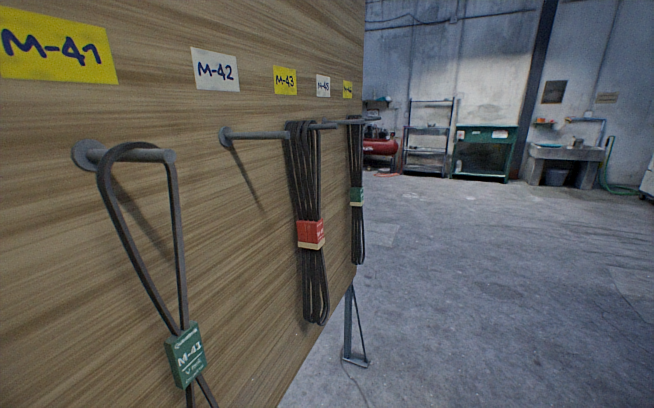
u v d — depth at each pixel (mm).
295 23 563
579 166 4309
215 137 411
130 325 329
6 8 209
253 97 476
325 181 808
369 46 5179
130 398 341
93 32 260
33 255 242
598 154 3936
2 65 211
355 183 954
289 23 544
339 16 750
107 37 271
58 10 236
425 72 4950
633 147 4176
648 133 4065
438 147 5253
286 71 555
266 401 655
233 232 474
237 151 457
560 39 4123
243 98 454
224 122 423
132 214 315
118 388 326
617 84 4033
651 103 3957
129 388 338
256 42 465
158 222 345
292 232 665
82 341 285
